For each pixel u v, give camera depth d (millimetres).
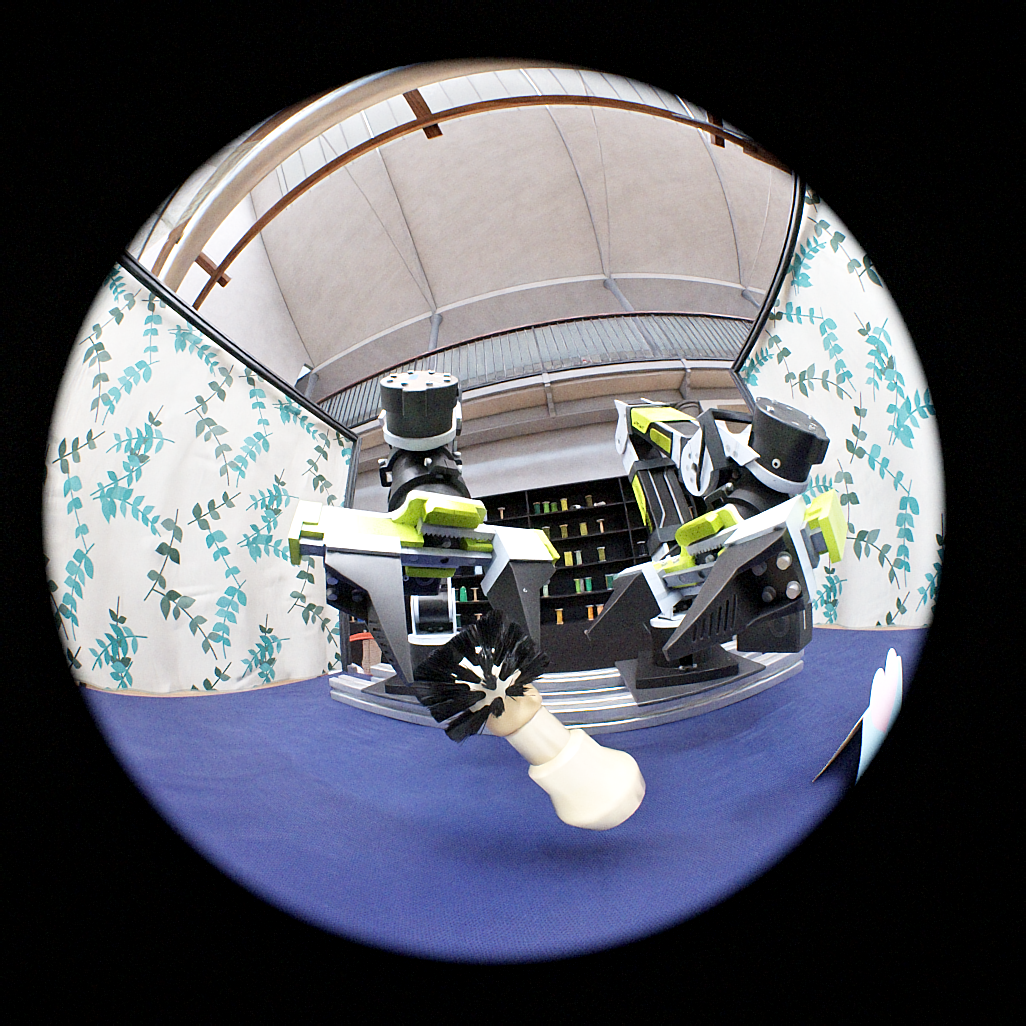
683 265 3083
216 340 256
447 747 242
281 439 470
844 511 188
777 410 109
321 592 535
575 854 70
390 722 297
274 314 3784
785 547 61
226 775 73
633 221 2693
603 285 3787
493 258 3724
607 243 3195
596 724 245
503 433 3343
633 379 2662
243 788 72
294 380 4739
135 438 139
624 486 2910
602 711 247
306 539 121
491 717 91
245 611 333
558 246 3421
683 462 234
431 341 4212
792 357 242
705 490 200
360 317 4566
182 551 236
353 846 66
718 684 200
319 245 3146
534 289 4012
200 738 96
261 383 401
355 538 120
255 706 234
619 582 189
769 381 345
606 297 4055
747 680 195
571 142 1487
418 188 2514
